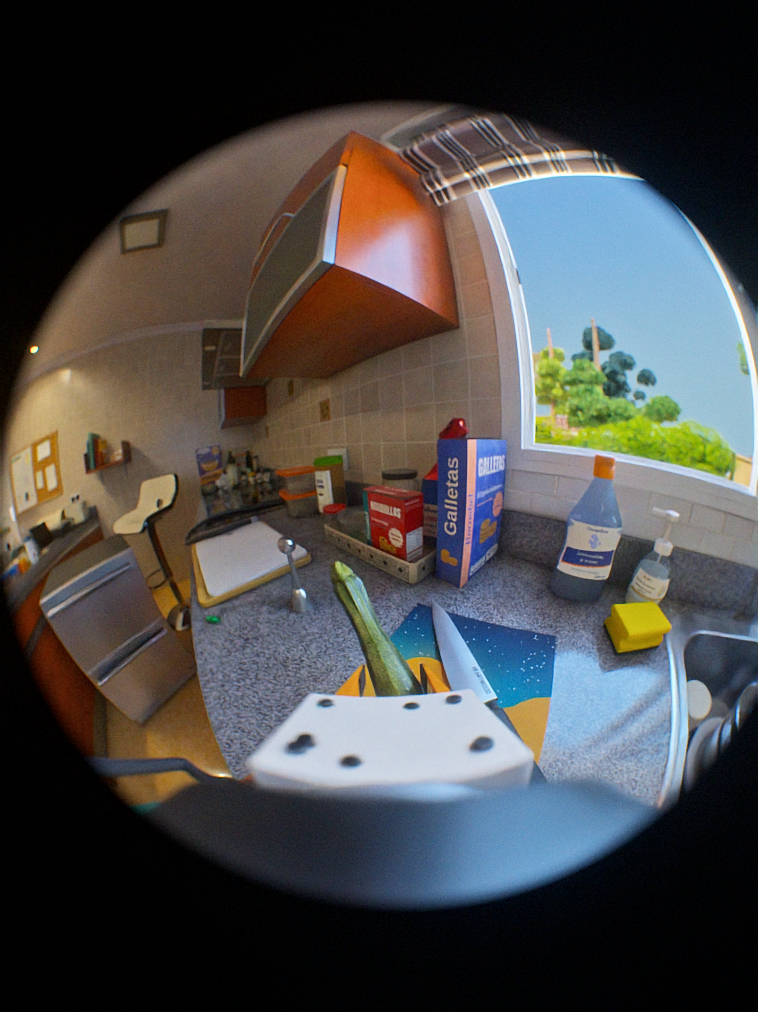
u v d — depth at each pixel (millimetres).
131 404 932
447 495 354
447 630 281
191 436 1499
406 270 272
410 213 223
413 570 389
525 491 434
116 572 405
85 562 314
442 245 316
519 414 395
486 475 364
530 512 436
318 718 52
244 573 383
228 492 1295
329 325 378
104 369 556
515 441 418
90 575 285
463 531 347
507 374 385
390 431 654
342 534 519
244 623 283
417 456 610
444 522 371
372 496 430
